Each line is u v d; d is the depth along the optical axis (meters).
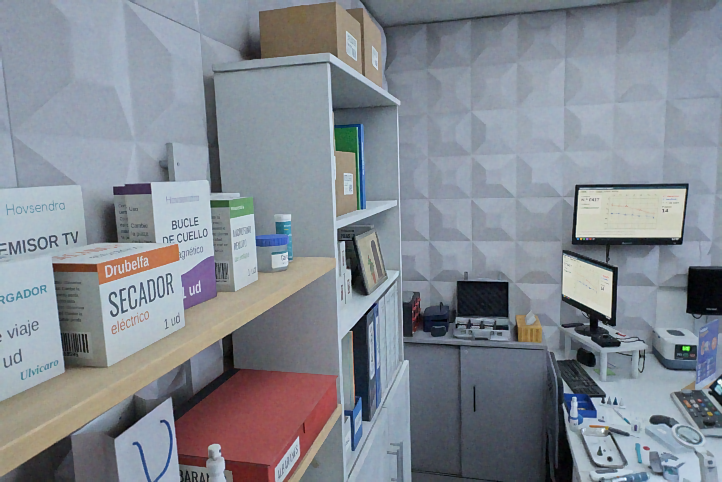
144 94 0.948
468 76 2.906
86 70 0.780
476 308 3.003
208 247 0.734
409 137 3.007
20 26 0.700
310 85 1.075
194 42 1.098
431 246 3.097
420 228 3.082
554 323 2.980
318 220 1.113
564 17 2.745
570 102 2.794
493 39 2.818
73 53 0.756
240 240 0.799
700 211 2.691
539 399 2.709
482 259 3.010
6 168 0.682
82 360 0.490
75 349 0.490
